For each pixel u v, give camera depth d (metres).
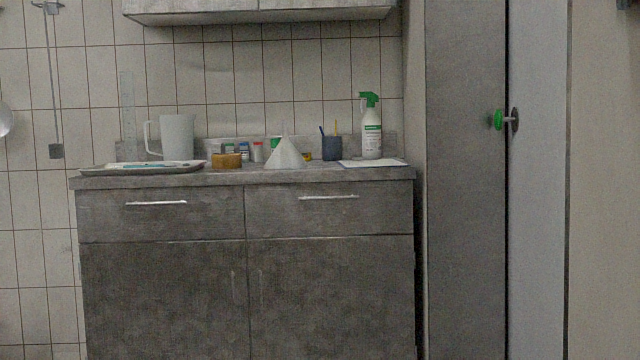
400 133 2.605
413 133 2.325
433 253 2.081
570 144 0.863
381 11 2.359
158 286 2.167
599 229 0.780
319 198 2.088
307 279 2.164
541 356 1.799
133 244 2.150
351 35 2.559
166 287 2.167
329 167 2.188
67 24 2.554
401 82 2.581
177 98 2.588
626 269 0.713
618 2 0.662
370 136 2.487
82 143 2.609
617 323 0.740
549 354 1.733
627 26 0.693
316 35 2.559
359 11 2.343
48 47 2.488
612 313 0.752
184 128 2.435
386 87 2.583
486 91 2.021
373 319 2.180
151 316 2.179
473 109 2.028
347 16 2.455
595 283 0.796
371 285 2.167
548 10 1.659
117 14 2.550
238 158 2.276
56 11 2.545
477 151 2.043
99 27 2.556
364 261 2.157
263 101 2.590
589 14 0.789
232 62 2.572
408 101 2.430
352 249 2.152
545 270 1.744
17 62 2.572
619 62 0.714
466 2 1.989
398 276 2.163
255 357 2.196
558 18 1.592
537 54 1.754
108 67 2.574
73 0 2.544
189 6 2.255
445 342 2.116
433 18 1.995
